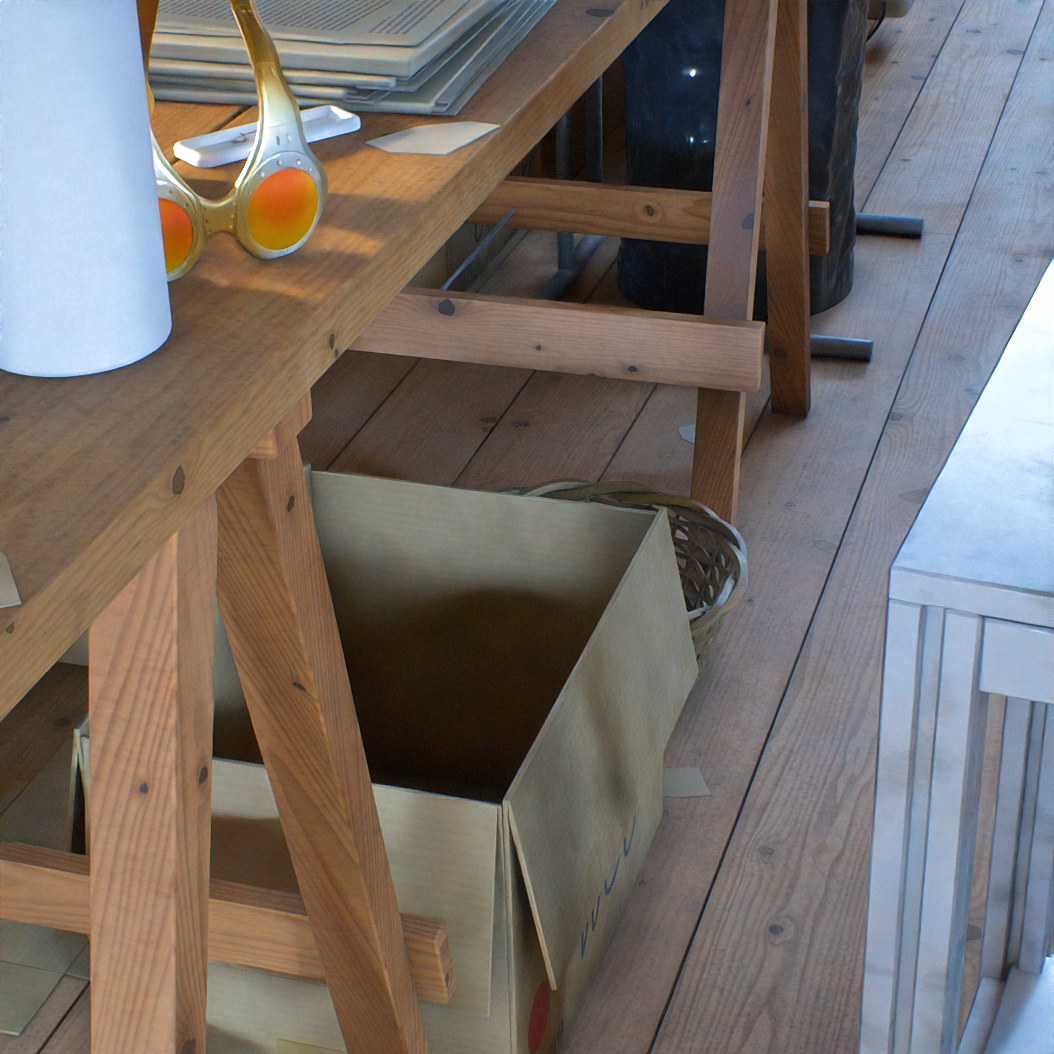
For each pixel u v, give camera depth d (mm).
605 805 1509
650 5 1275
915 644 907
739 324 2044
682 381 2069
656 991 1625
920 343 2655
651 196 2367
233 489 992
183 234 862
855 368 2595
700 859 1764
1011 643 892
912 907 979
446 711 1828
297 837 1175
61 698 2000
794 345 2413
